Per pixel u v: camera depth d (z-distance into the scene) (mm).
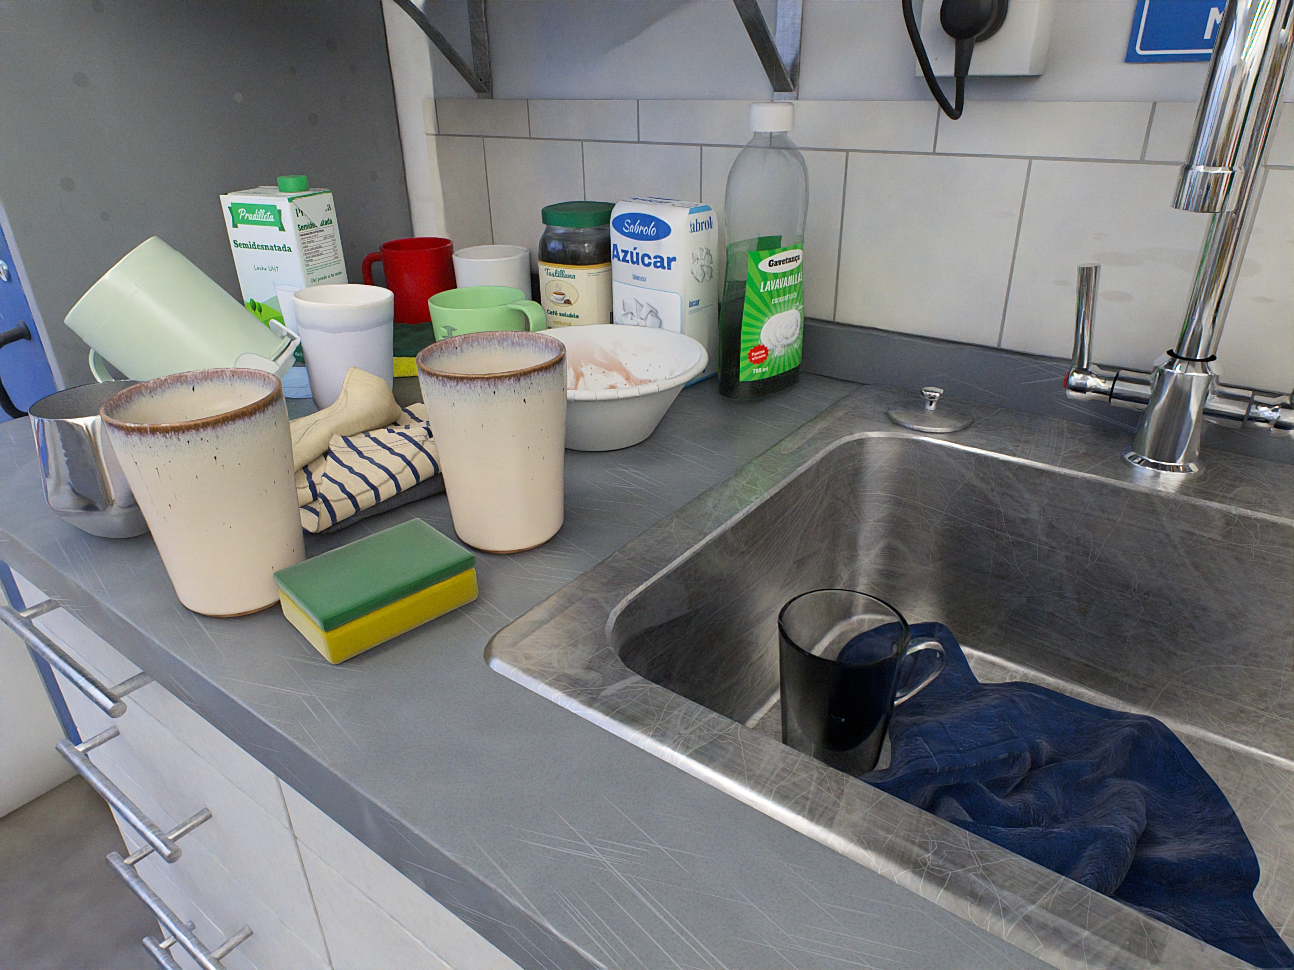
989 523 661
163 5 822
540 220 970
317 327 699
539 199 959
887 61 689
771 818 342
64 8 760
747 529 577
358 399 639
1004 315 701
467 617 472
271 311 873
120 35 800
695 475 626
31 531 573
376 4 996
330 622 423
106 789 695
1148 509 589
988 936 294
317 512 563
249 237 843
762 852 327
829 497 677
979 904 300
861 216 742
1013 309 695
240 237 849
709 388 792
